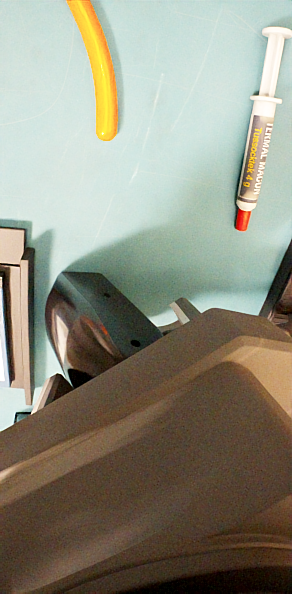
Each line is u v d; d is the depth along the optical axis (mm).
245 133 178
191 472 55
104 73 145
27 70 146
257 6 143
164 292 225
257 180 180
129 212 193
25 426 97
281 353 81
